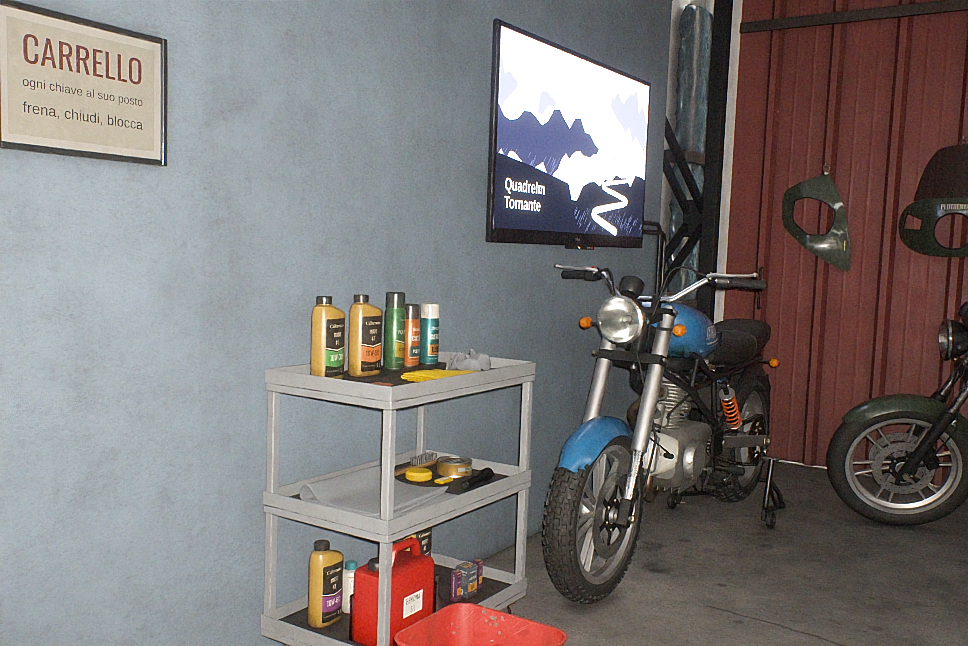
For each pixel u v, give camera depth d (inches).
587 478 121.21
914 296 202.08
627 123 167.37
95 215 83.63
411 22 119.22
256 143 98.84
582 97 152.13
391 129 117.46
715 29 211.30
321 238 108.26
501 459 146.43
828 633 121.12
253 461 101.97
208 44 92.66
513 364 115.54
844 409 211.19
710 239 214.41
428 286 126.62
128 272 86.91
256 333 100.88
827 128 208.74
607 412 178.41
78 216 82.25
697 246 230.67
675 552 151.03
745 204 221.01
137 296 87.93
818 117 210.99
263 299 101.36
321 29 105.72
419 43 120.92
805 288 214.46
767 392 180.08
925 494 194.90
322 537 112.43
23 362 79.06
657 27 184.08
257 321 100.87
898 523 169.96
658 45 185.18
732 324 171.38
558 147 146.67
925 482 166.05
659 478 145.04
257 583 103.94
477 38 131.95
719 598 131.72
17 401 78.89
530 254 149.15
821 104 210.50
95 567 86.46
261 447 102.81
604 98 158.87
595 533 123.01
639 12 176.53
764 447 170.48
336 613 103.55
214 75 93.55
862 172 206.51
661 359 130.50
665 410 147.49
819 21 207.81
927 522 168.93
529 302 150.06
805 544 157.91
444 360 121.32
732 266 223.49
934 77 197.87
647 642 116.05
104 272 84.82
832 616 126.87
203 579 97.38
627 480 127.00
